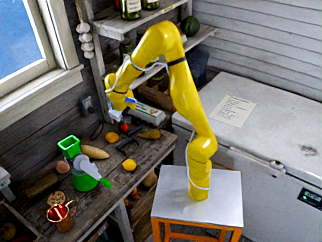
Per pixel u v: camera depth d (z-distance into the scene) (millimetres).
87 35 1231
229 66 1969
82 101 1464
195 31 1663
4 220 1178
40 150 1426
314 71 1621
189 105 935
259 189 1542
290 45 1621
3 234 1103
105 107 1587
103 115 1704
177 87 918
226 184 1281
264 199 1568
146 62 906
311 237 1515
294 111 1584
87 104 1499
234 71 1966
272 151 1370
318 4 1397
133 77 998
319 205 1336
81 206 1263
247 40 1767
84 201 1282
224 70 2012
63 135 1510
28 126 1307
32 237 1153
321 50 1522
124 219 1554
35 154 1411
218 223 1143
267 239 1787
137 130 1601
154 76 1800
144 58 895
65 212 1199
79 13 1174
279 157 1340
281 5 1511
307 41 1543
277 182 1425
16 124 1250
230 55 1912
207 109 1632
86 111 1517
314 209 1378
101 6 1349
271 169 1335
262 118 1551
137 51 896
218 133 1480
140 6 1180
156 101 1747
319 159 1319
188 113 955
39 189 1284
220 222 1146
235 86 1789
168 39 829
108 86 1076
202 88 1792
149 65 1481
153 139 1541
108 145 1539
